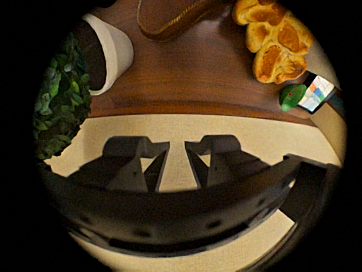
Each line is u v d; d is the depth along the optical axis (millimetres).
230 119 200
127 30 79
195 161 74
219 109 214
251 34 66
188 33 103
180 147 139
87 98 54
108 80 83
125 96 209
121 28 72
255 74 137
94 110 205
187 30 98
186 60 149
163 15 57
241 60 140
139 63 142
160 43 115
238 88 203
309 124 247
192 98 234
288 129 197
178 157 127
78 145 116
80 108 50
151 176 54
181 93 219
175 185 99
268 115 224
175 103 228
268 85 180
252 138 161
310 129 225
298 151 137
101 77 81
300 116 275
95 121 172
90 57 52
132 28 79
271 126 196
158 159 72
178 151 134
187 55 140
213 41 115
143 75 167
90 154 109
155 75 172
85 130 148
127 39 86
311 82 102
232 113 206
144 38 101
